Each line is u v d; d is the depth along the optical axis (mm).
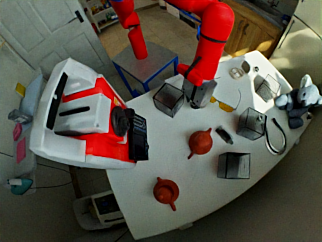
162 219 326
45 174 814
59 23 808
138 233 311
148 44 885
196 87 362
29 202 492
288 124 372
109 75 1735
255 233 225
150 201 356
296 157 452
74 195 1039
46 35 830
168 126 451
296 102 336
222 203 319
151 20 2381
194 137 373
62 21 808
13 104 676
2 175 368
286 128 369
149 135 448
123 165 250
